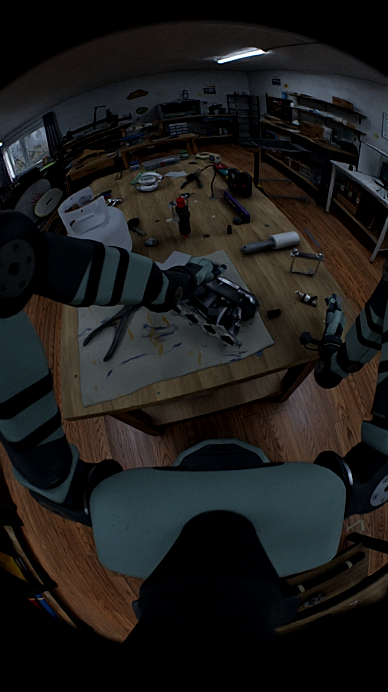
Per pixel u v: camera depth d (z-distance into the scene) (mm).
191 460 1060
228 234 866
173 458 1287
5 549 505
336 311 553
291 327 662
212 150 3558
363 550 576
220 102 3017
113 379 625
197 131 3749
